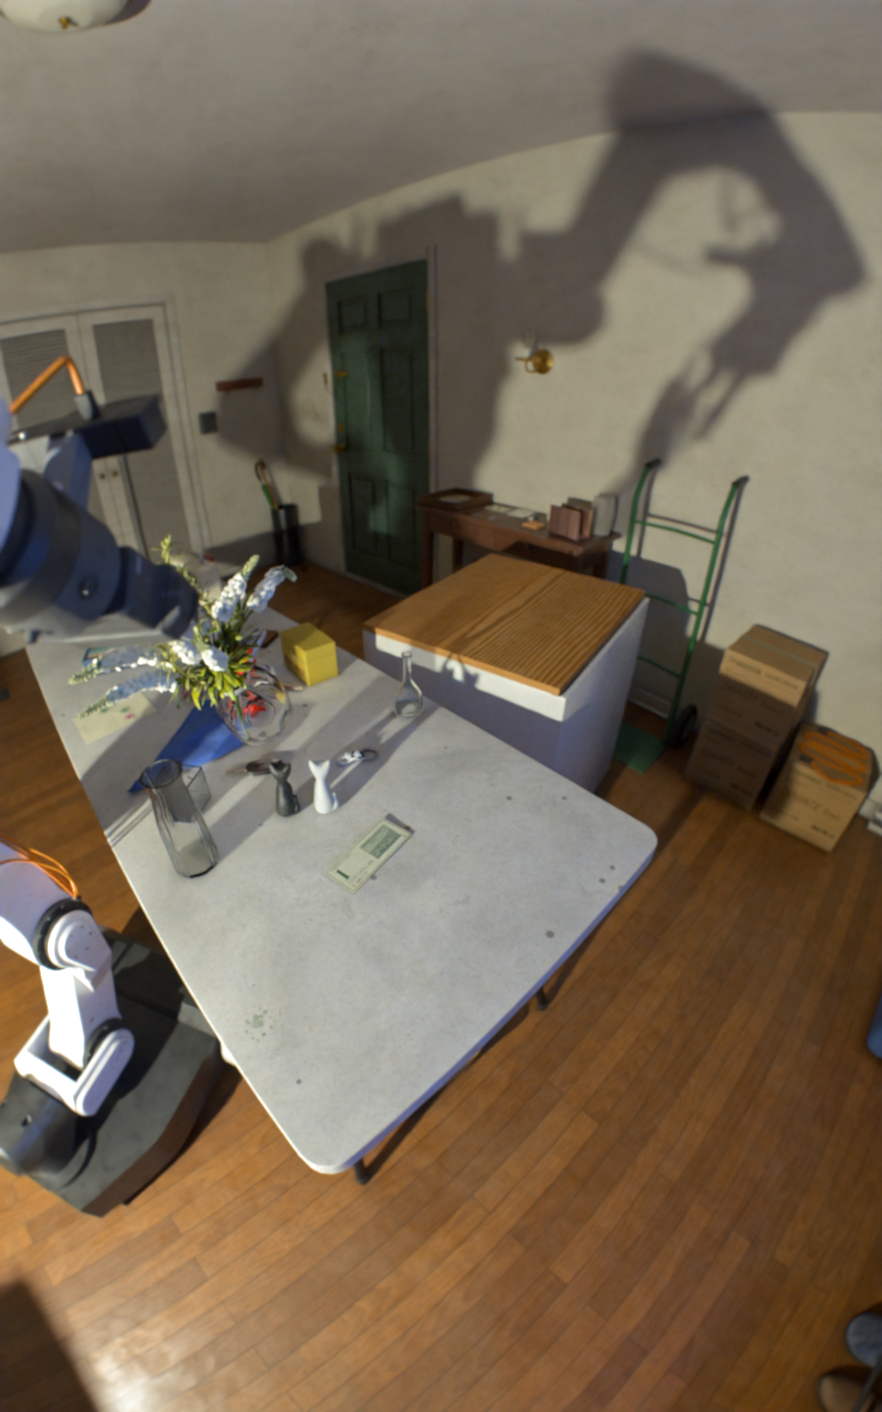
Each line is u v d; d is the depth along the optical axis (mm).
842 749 1715
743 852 1738
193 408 3351
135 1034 1122
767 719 1706
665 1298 736
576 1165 1002
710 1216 861
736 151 1184
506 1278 814
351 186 2118
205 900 811
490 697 1362
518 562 1934
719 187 1293
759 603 1891
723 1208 869
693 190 1358
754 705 1731
